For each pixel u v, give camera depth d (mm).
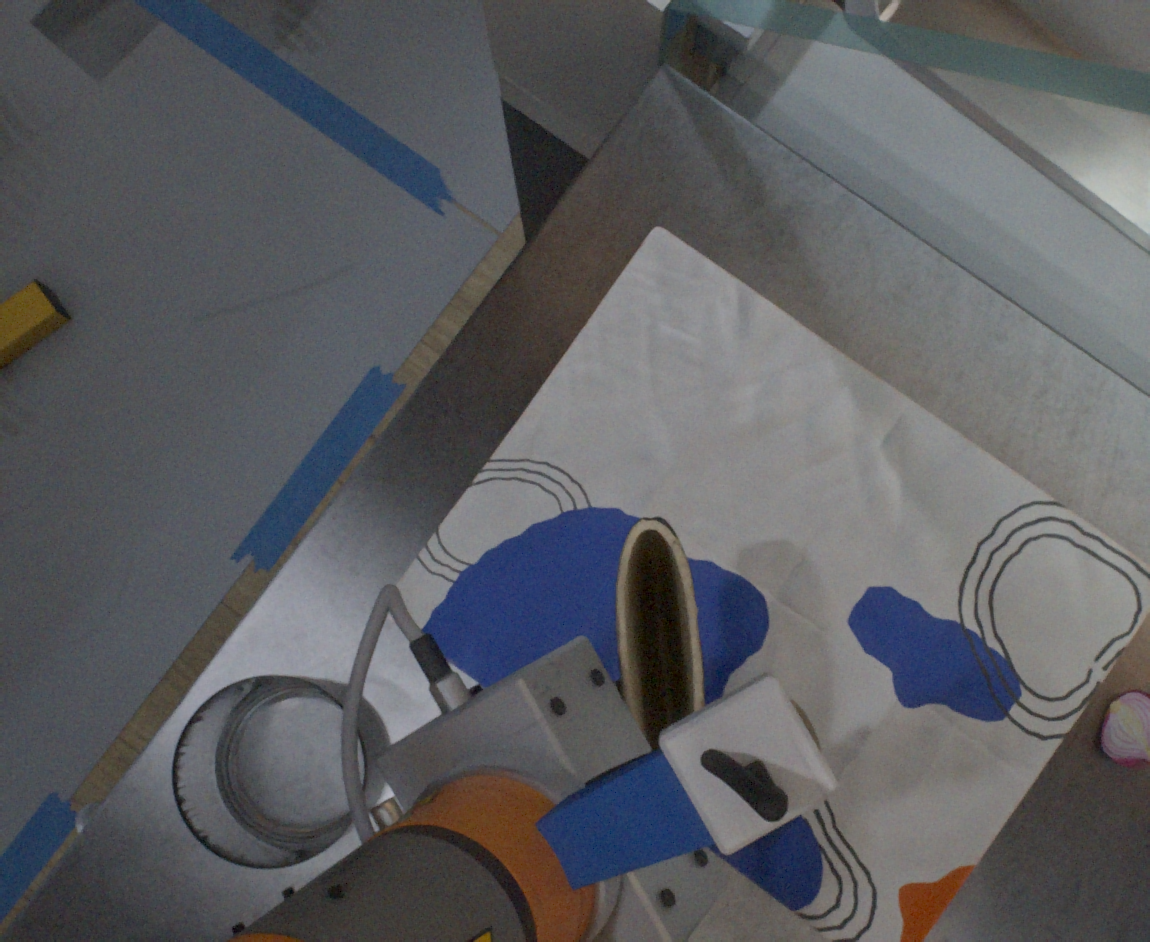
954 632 757
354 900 366
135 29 1800
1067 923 742
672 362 770
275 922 355
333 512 758
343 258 1773
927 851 744
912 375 774
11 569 1720
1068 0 1022
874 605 758
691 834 403
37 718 1700
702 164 784
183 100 1791
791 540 761
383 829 422
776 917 739
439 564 755
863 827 745
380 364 1758
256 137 1788
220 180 1780
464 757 473
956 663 756
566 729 471
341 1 1810
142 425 1743
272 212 1777
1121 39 1023
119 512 1731
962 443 769
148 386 1749
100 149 1781
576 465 763
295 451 1744
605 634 753
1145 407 775
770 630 755
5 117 1783
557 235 778
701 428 766
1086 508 768
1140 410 774
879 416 770
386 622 752
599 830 419
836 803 746
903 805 747
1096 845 747
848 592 759
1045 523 765
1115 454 771
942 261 781
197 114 1789
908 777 748
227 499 1735
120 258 1766
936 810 747
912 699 752
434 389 766
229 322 1760
